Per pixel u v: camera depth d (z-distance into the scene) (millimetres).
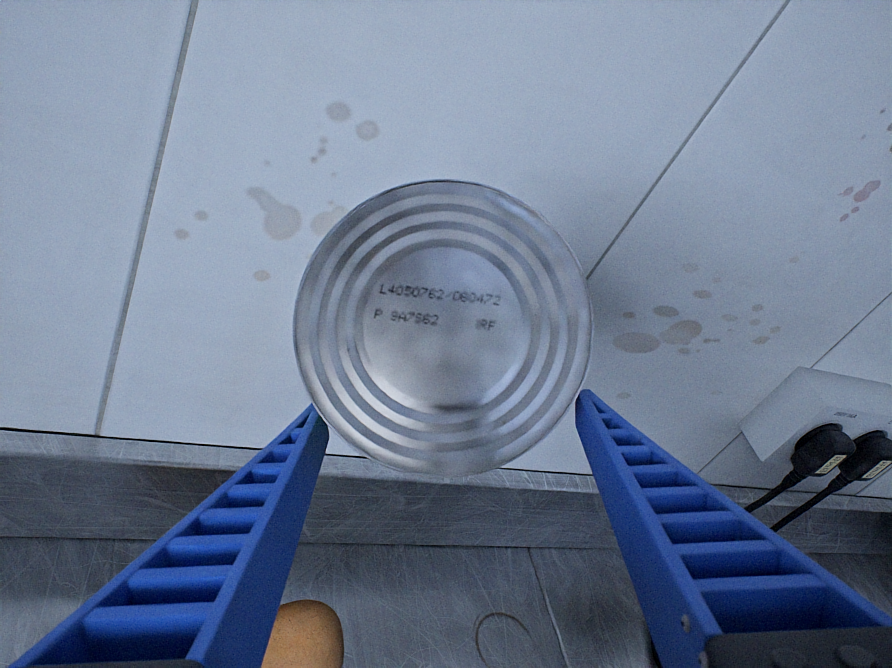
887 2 355
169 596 123
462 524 590
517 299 183
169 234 355
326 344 183
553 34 327
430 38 315
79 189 328
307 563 544
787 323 529
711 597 112
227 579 120
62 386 411
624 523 149
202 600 123
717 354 537
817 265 489
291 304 406
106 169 324
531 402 180
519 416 179
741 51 356
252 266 380
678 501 142
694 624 106
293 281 394
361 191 363
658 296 474
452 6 307
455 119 346
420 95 333
